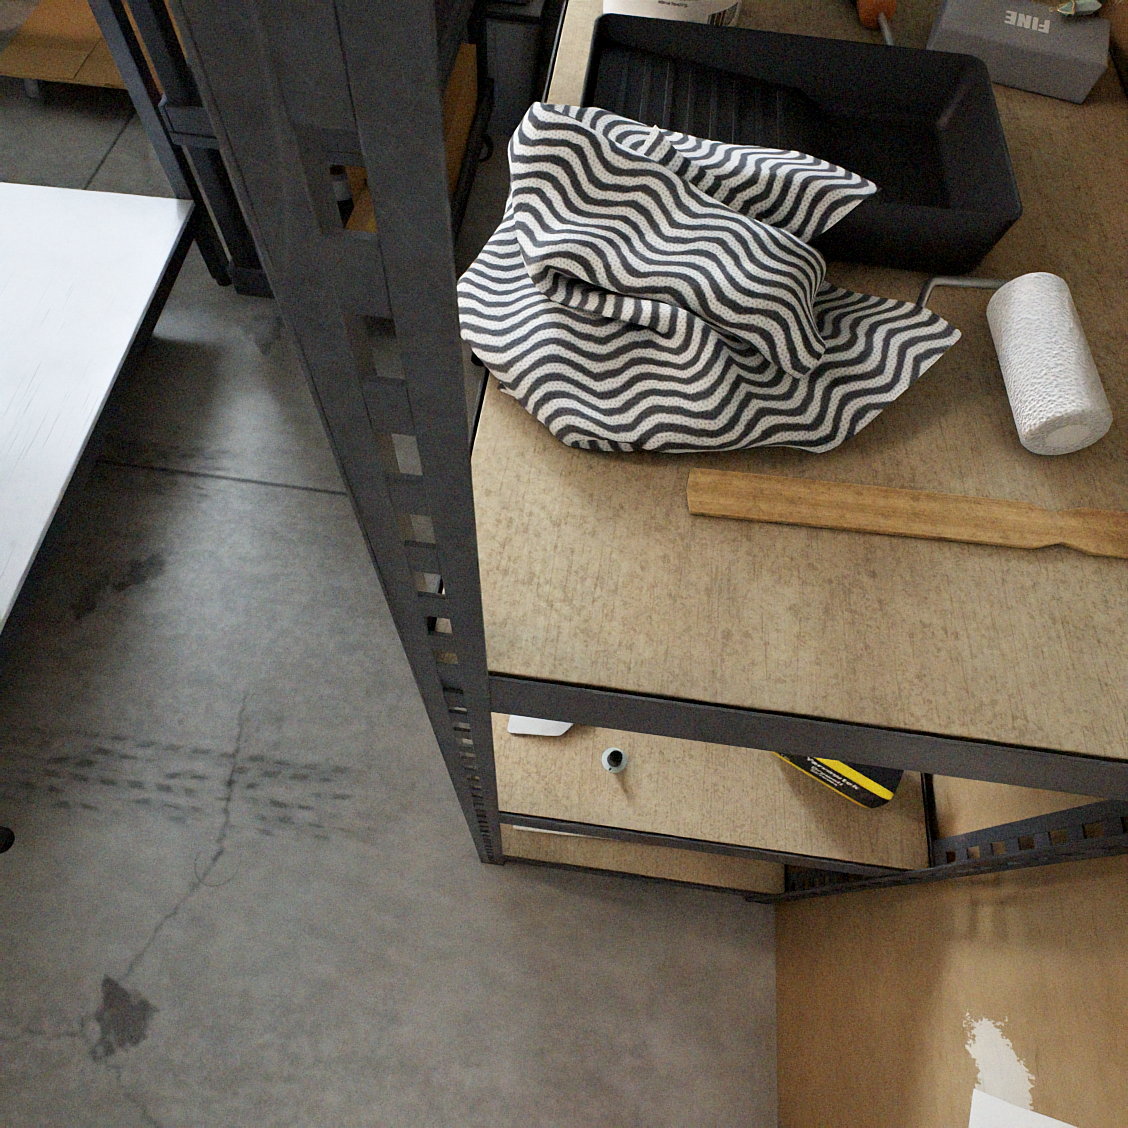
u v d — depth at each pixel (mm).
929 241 455
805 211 441
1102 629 369
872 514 391
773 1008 1109
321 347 155
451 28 1357
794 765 750
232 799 1215
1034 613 372
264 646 1337
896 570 380
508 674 349
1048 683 355
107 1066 1045
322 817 1208
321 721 1279
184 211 1515
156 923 1128
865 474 407
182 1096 1032
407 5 95
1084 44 560
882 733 341
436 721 420
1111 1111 490
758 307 393
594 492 395
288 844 1187
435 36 98
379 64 102
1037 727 345
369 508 212
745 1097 1057
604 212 423
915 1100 716
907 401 432
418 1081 1051
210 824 1196
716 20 565
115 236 1474
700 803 734
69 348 1339
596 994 1108
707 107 511
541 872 1183
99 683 1294
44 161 1912
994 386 440
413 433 177
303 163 118
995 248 496
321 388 167
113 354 1337
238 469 1507
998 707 349
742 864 1107
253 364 1633
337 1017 1082
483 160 1966
